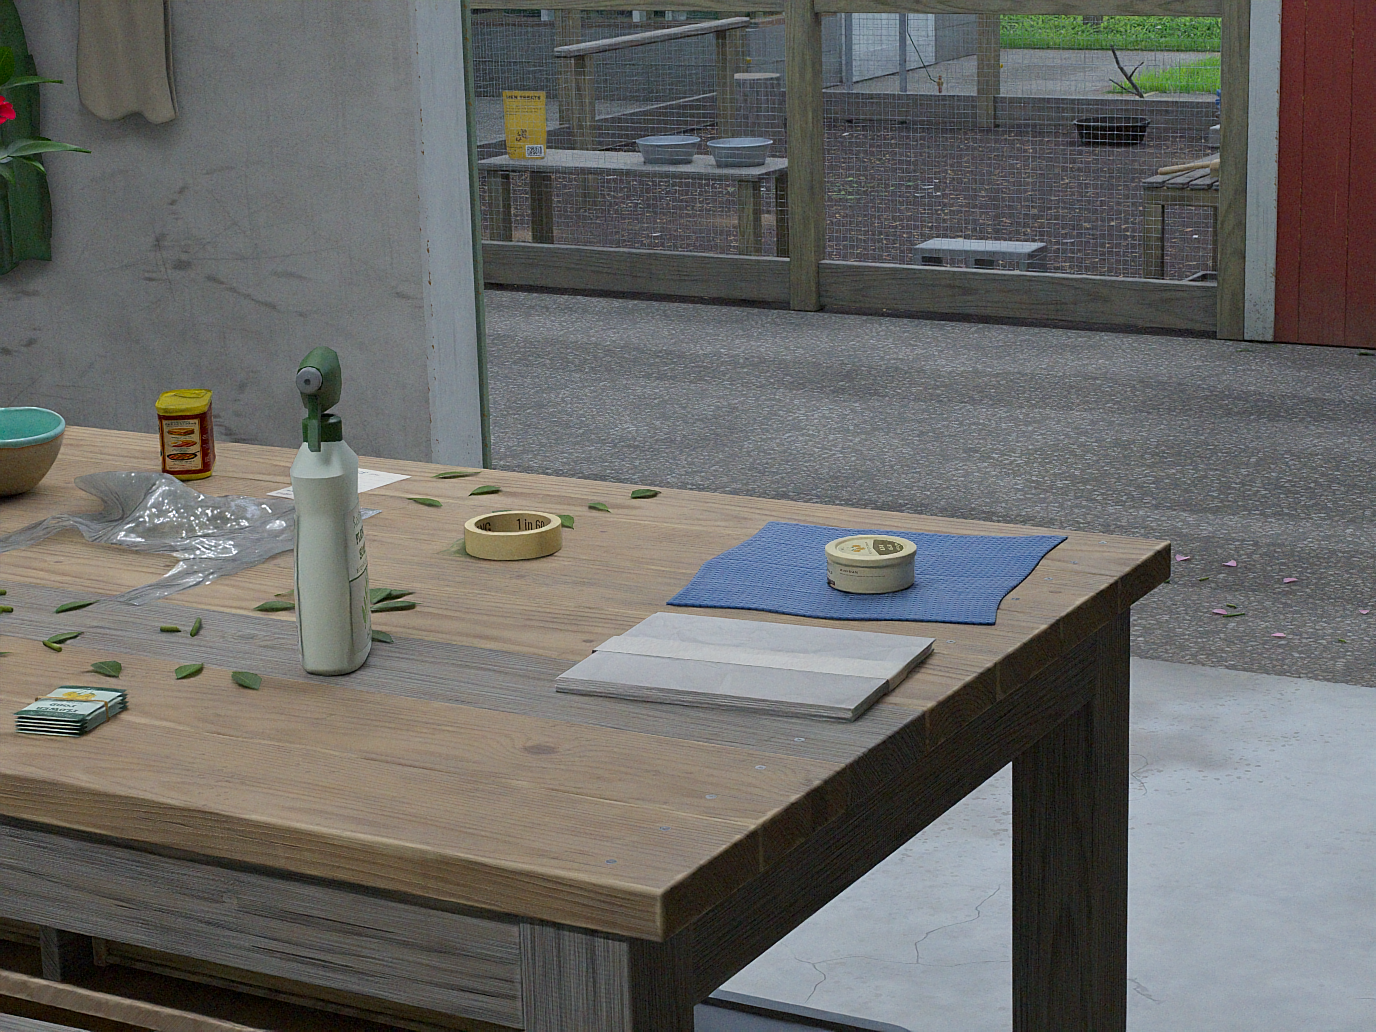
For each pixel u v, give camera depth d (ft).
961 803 15.168
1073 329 28.346
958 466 22.740
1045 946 9.083
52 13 20.066
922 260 29.842
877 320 29.151
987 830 14.762
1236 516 20.929
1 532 9.511
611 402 25.562
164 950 7.018
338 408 19.619
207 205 19.777
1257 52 26.678
